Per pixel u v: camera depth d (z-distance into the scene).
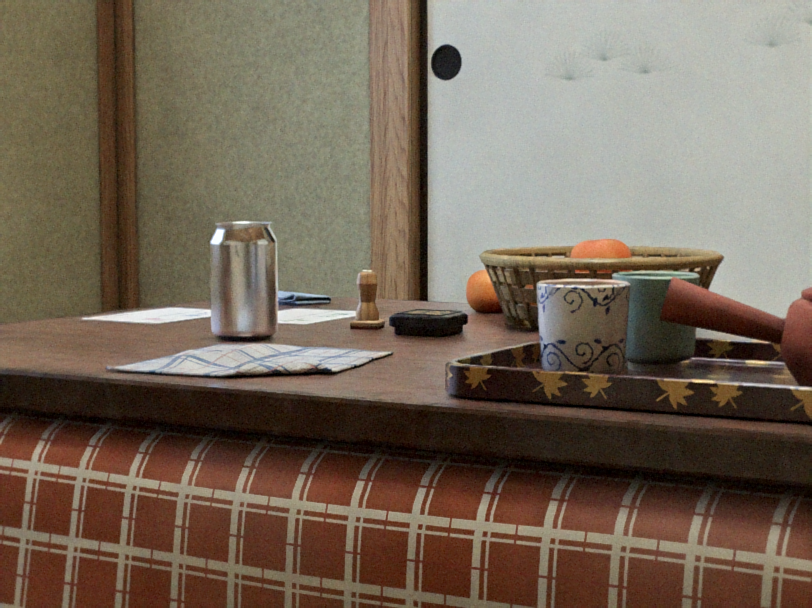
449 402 1.239
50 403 1.412
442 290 3.563
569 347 1.264
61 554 1.379
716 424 1.134
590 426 1.157
